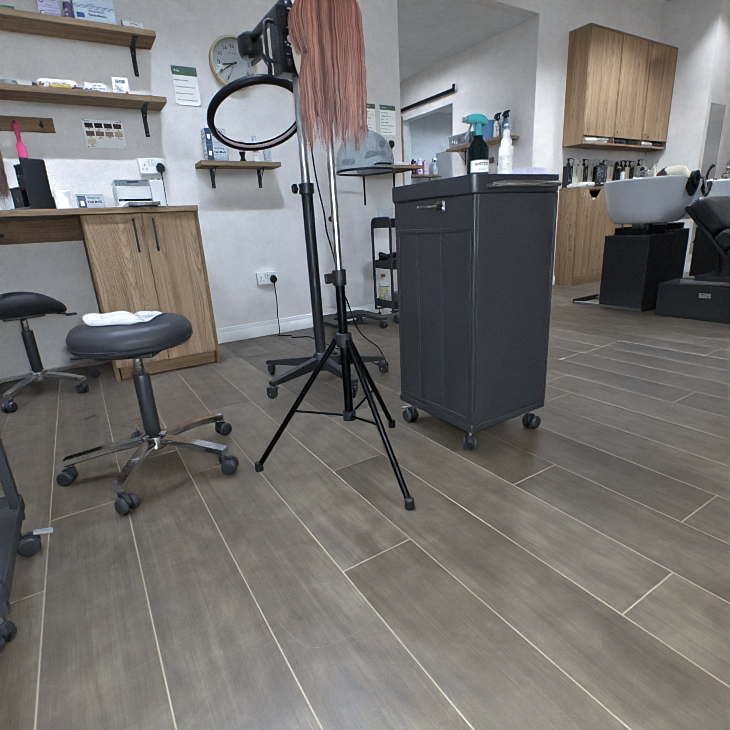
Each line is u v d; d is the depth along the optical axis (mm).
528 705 724
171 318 1412
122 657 848
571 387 2039
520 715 710
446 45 4775
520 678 767
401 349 1682
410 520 1191
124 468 1342
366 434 1696
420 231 1457
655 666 774
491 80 4716
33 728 733
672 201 3173
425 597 944
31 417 2054
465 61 4946
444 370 1501
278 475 1447
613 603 903
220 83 2888
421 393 1633
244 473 1471
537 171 1397
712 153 5181
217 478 1450
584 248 4885
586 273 5002
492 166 4926
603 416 1732
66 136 2541
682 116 5099
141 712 747
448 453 1523
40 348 2693
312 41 1054
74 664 839
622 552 1036
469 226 1279
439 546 1090
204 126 2896
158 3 2630
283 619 910
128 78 2633
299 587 989
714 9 4679
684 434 1558
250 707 745
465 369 1413
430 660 807
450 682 767
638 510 1178
